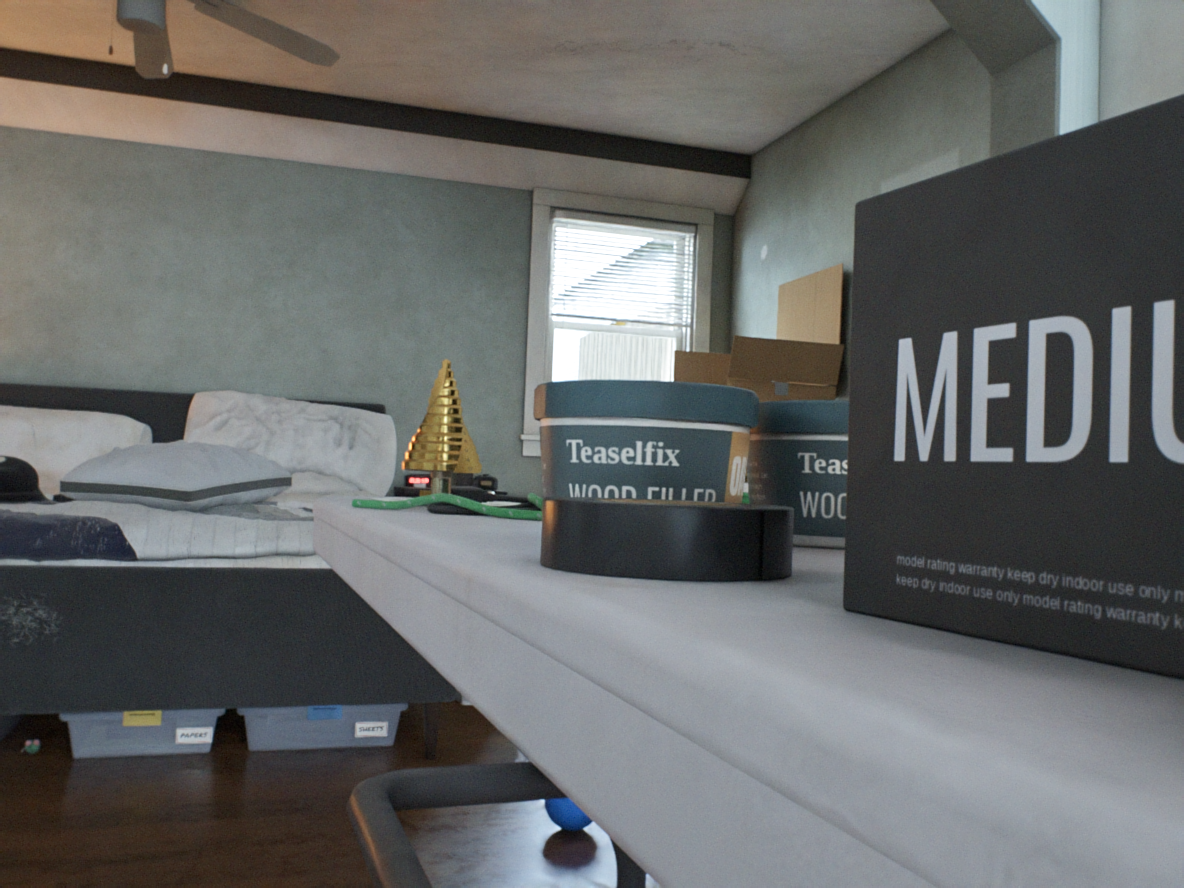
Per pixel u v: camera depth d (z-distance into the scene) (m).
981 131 3.504
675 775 0.167
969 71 3.581
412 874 0.183
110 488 3.097
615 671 0.191
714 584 0.253
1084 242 0.161
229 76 4.427
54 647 2.404
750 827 0.144
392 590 0.442
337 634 2.602
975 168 0.182
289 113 4.539
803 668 0.143
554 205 5.082
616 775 0.191
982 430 0.178
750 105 4.539
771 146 5.020
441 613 0.345
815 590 0.248
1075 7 1.662
